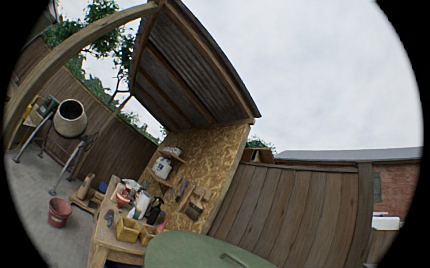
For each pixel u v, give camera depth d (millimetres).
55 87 1065
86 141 1271
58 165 1126
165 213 933
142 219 784
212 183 906
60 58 198
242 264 232
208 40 770
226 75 934
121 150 2233
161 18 719
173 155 1278
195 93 1381
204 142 1390
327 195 424
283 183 666
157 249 220
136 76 1558
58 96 1153
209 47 829
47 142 992
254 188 789
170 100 1767
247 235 584
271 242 464
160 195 1295
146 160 2624
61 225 404
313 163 5556
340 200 353
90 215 976
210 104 1412
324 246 267
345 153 5193
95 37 319
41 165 673
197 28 718
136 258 404
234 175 990
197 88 1295
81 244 460
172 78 1239
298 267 273
